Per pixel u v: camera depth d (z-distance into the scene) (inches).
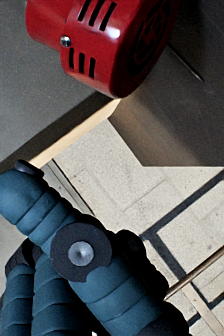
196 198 70.08
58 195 4.48
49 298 4.69
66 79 15.64
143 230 69.08
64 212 4.38
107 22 9.43
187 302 69.94
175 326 4.46
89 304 4.51
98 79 10.10
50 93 15.57
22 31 15.56
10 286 5.44
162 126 21.30
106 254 4.36
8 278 5.63
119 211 68.75
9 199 4.30
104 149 68.35
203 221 70.24
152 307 4.45
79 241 4.32
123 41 9.33
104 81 10.03
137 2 9.13
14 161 17.58
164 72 16.30
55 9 10.02
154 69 17.00
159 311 4.48
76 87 15.66
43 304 4.71
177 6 11.22
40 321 4.60
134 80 11.23
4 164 16.36
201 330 70.21
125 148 68.74
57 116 15.57
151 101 20.16
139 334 4.39
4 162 15.89
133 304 4.41
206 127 16.31
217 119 14.90
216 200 70.47
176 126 19.40
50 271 4.93
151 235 69.23
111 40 9.34
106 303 4.37
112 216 68.50
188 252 69.95
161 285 5.84
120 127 30.26
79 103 15.68
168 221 69.54
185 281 58.00
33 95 15.52
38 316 4.67
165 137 22.13
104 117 28.29
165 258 69.51
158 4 10.87
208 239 70.33
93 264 4.36
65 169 67.69
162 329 4.40
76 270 4.35
